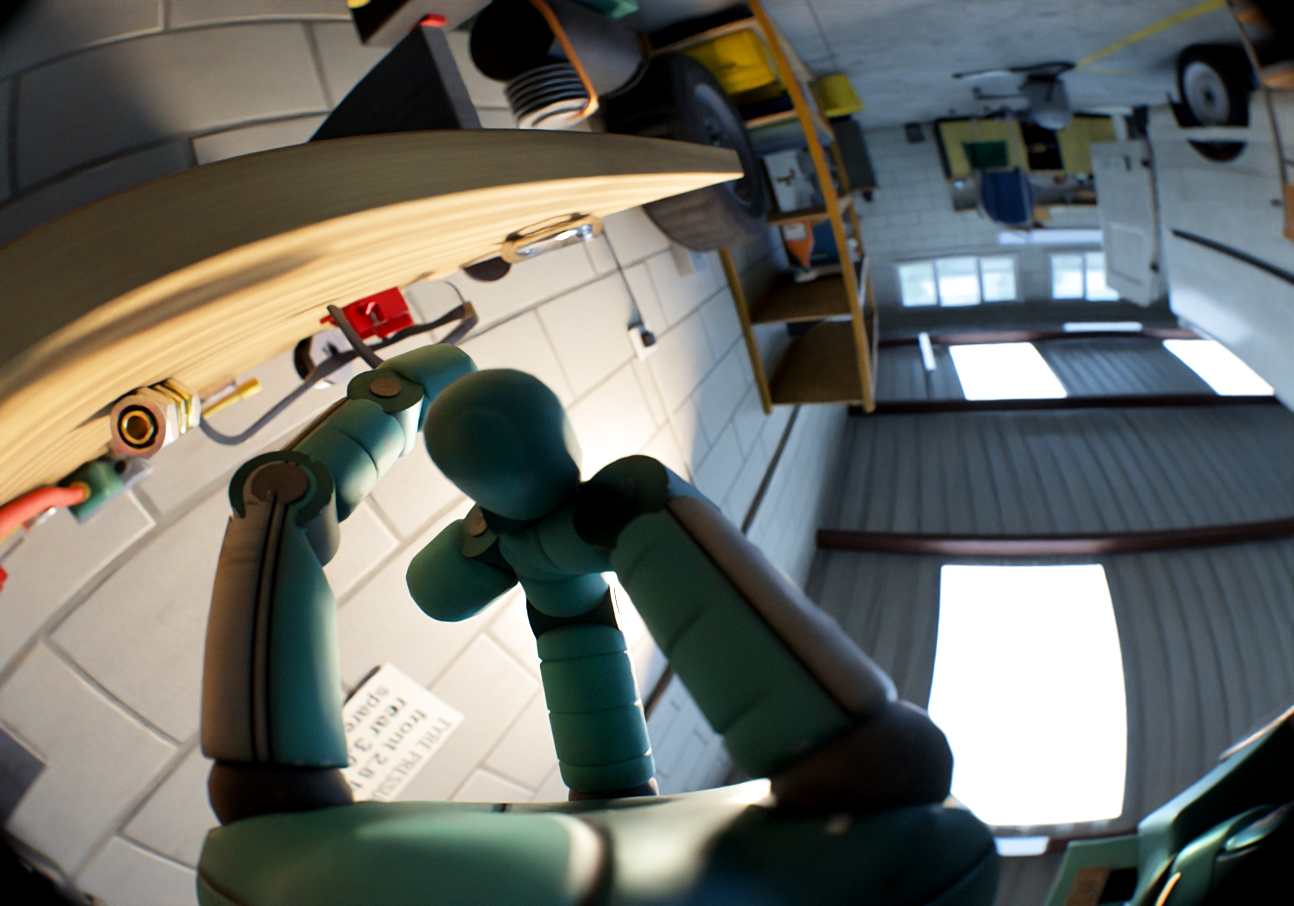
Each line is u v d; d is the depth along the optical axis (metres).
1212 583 1.158
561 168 0.108
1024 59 1.319
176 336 0.068
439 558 0.086
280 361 0.430
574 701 0.076
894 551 2.612
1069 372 3.619
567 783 0.069
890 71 1.852
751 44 1.030
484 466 0.055
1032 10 0.689
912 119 3.795
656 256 1.164
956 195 4.619
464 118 0.166
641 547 0.058
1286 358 0.591
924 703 1.643
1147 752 0.729
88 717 0.158
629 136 0.137
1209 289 1.131
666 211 0.955
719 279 1.530
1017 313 5.105
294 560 0.051
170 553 0.307
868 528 2.935
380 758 0.458
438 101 0.160
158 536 0.299
